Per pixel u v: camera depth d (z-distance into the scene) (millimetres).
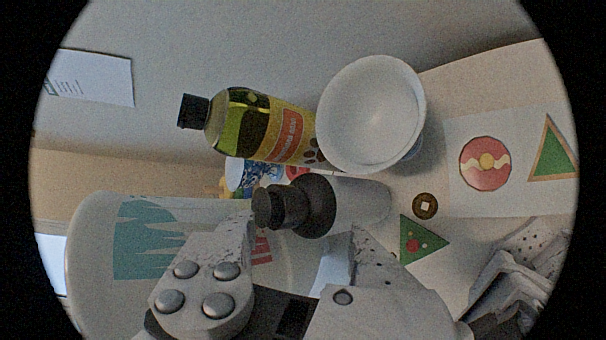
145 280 76
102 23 82
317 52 195
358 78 151
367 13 134
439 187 162
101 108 225
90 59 113
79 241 56
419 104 104
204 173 859
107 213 83
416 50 173
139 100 240
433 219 163
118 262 69
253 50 186
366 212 160
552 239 60
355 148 178
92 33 85
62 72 100
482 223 124
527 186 88
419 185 179
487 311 50
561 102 55
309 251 174
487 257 114
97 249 63
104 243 69
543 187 75
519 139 95
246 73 228
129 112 269
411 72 103
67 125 230
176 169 763
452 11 106
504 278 55
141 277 75
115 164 561
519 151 95
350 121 184
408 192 188
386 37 162
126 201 103
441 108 162
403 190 192
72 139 308
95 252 61
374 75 143
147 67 173
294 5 129
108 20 84
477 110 132
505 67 102
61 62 85
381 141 174
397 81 132
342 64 216
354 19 143
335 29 158
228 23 141
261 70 225
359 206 150
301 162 181
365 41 172
